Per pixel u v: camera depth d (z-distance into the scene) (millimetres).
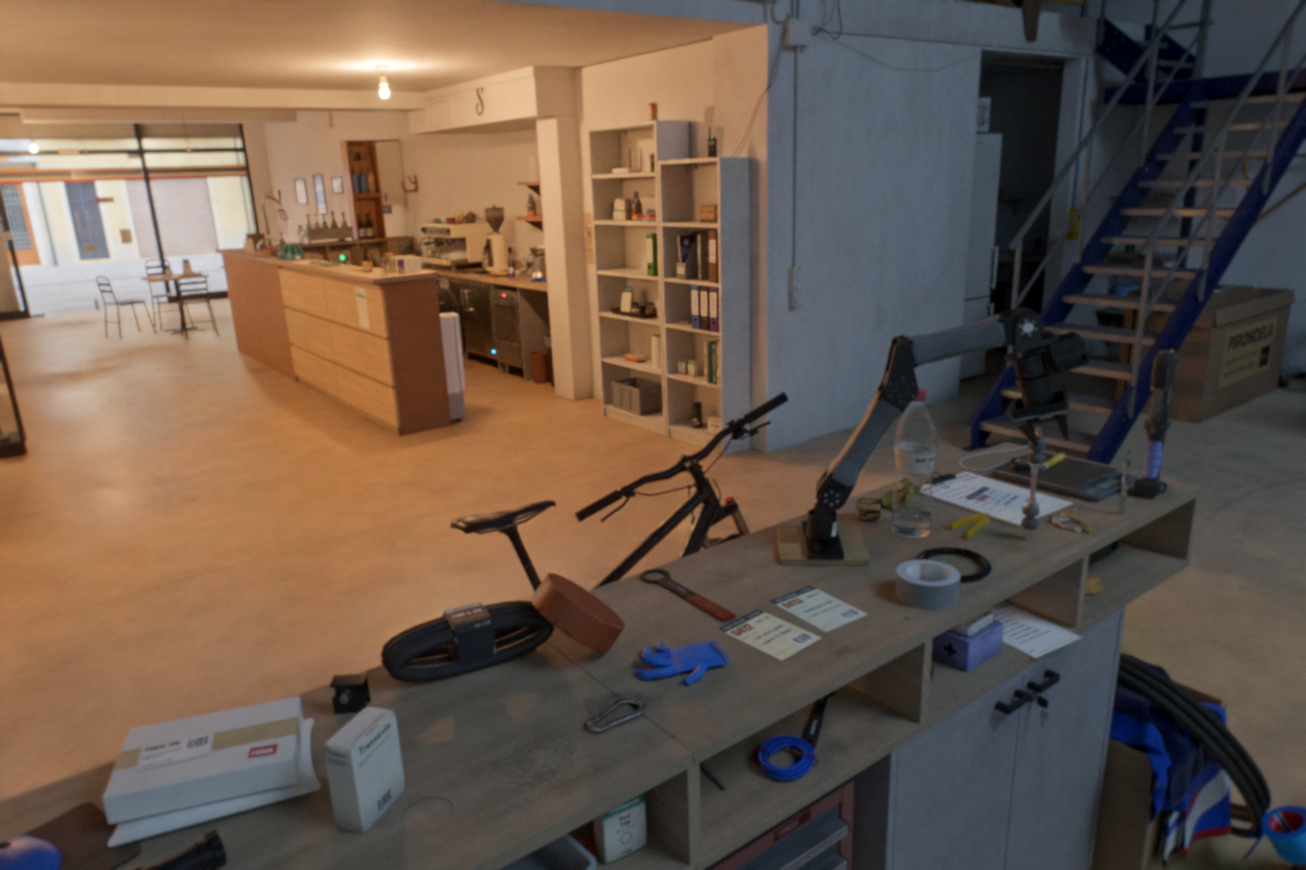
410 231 11035
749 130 5354
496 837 1091
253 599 4021
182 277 11519
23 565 4497
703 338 6085
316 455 6155
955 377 6983
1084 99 7225
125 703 3237
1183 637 3396
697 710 1333
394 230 11442
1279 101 5552
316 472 5786
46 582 4287
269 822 1133
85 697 3286
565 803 1146
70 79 6242
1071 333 1681
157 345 10918
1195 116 6570
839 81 5550
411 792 1178
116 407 7790
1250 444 5603
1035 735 1894
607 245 6559
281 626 3762
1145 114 6158
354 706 1357
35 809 1174
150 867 1013
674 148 5789
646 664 1442
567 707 1354
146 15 4129
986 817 1835
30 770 2878
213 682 3353
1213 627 3460
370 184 10681
